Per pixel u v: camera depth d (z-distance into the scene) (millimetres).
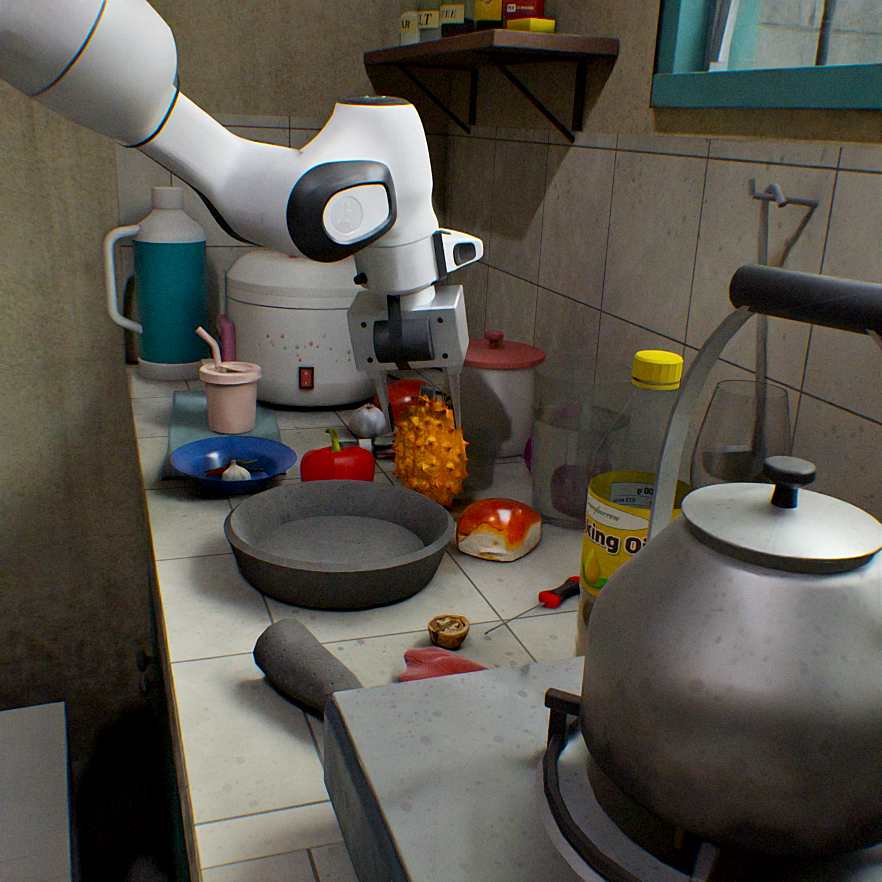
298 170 860
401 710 587
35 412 1702
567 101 1338
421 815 499
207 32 1603
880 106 785
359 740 557
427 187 937
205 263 1613
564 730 548
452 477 1093
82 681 1886
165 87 747
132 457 1782
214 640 834
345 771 553
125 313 1694
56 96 705
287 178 862
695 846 484
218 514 1094
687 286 1084
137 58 709
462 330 1019
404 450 1088
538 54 1239
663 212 1120
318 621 873
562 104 1352
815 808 416
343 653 823
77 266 1650
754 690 412
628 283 1204
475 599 927
